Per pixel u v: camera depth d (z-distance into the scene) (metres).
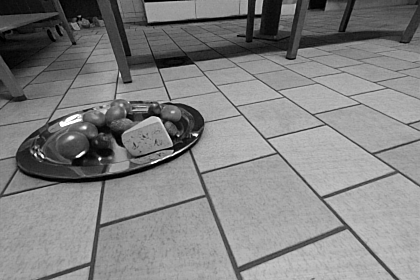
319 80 0.844
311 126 0.570
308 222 0.339
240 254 0.302
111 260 0.301
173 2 2.320
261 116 0.624
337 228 0.331
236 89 0.798
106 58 1.259
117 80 0.936
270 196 0.383
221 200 0.380
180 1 2.336
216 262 0.294
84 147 0.476
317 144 0.504
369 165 0.440
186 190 0.402
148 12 2.301
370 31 1.663
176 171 0.446
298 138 0.527
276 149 0.496
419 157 0.454
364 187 0.393
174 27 2.250
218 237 0.324
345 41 1.403
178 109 0.590
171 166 0.459
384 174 0.419
